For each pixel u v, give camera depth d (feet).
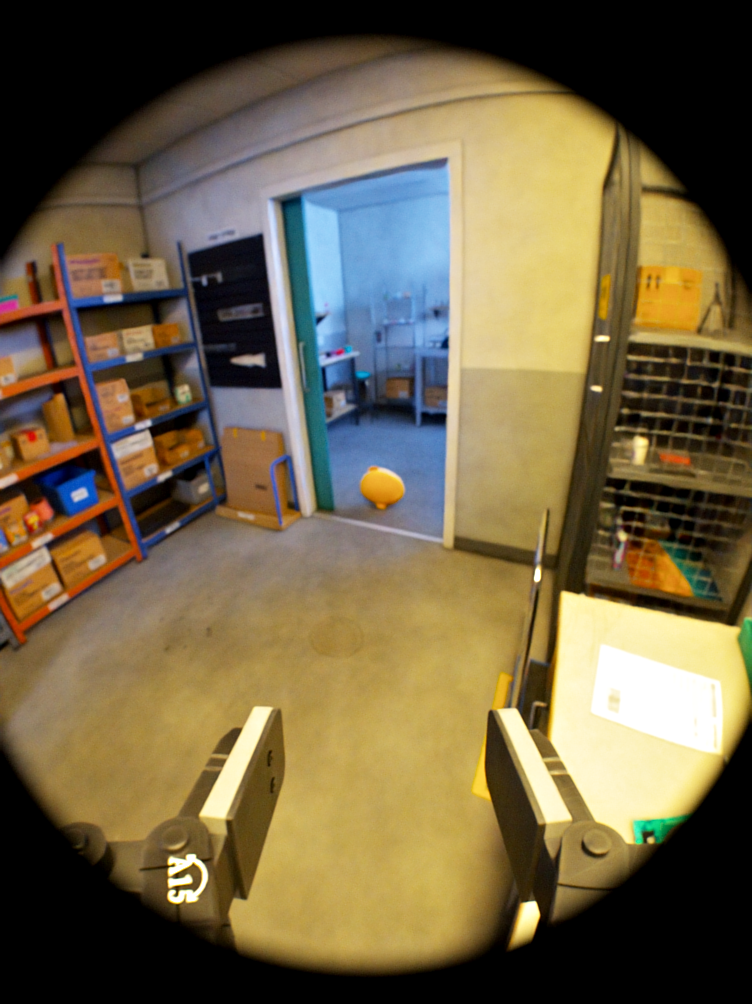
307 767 4.527
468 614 6.644
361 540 8.939
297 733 4.936
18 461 6.580
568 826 0.203
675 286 3.874
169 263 8.867
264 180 6.970
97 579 7.767
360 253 16.591
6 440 6.872
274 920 3.112
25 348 6.909
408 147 5.683
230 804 0.222
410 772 4.401
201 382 9.960
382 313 17.275
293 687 5.580
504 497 7.402
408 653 6.000
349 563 8.183
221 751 0.286
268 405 9.213
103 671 5.909
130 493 8.261
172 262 8.812
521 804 0.234
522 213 5.398
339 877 3.472
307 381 8.980
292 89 5.964
